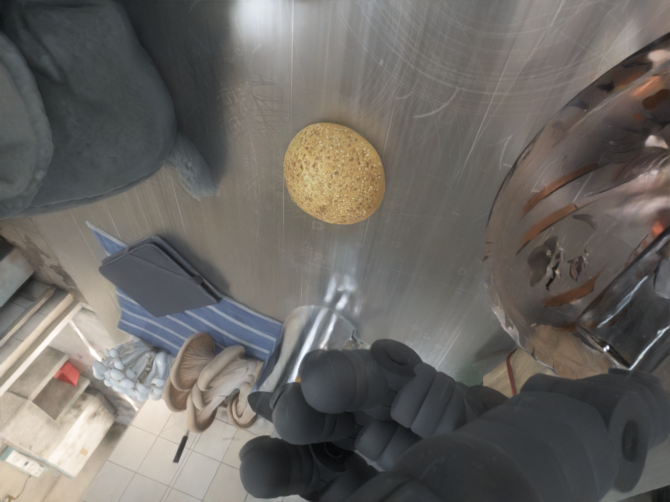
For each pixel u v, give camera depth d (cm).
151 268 46.3
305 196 27.6
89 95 22.2
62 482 534.5
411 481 5.3
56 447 430.7
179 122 31.4
